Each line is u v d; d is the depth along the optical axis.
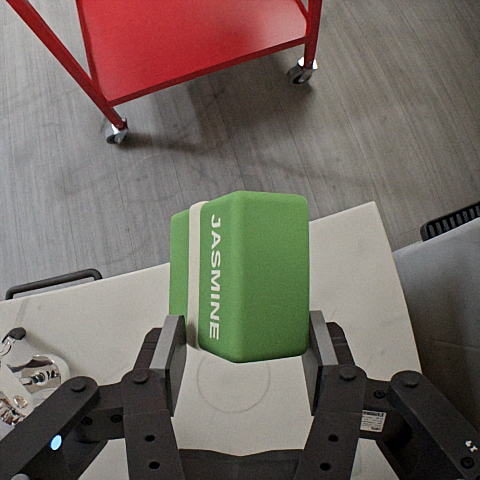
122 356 0.332
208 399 0.299
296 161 1.121
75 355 0.345
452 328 0.349
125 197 1.263
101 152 1.334
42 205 1.350
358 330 0.276
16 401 0.248
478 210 0.426
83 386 0.116
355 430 0.076
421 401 0.082
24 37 1.603
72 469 0.105
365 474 0.237
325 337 0.123
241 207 0.133
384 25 1.132
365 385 0.095
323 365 0.110
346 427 0.078
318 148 1.109
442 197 0.945
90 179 1.319
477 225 0.277
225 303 0.131
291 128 1.152
